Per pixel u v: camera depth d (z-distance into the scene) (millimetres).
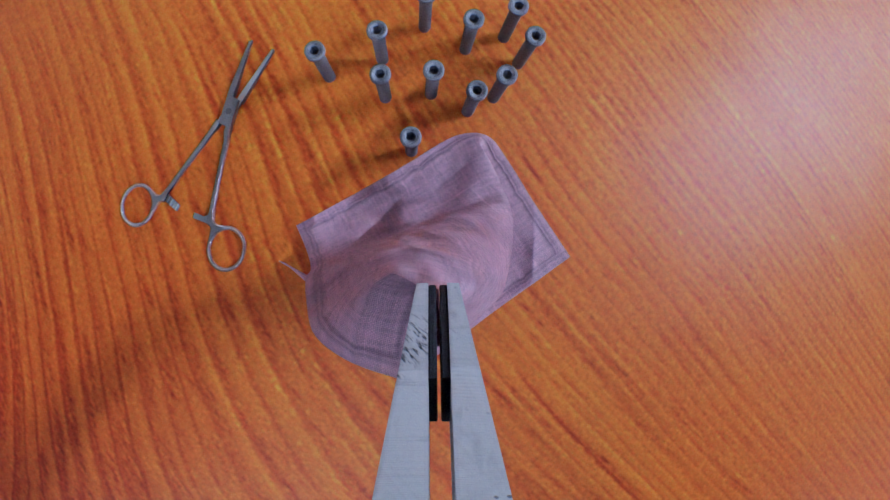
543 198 360
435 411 128
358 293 162
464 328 132
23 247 343
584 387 366
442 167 351
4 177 340
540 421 366
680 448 372
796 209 370
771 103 366
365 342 162
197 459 355
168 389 352
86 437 350
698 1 361
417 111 354
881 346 379
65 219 344
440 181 350
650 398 369
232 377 354
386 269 164
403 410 112
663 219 365
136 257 348
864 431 382
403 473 99
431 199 345
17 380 346
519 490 367
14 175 340
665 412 370
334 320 168
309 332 356
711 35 362
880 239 376
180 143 347
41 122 340
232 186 350
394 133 354
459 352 125
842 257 374
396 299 157
